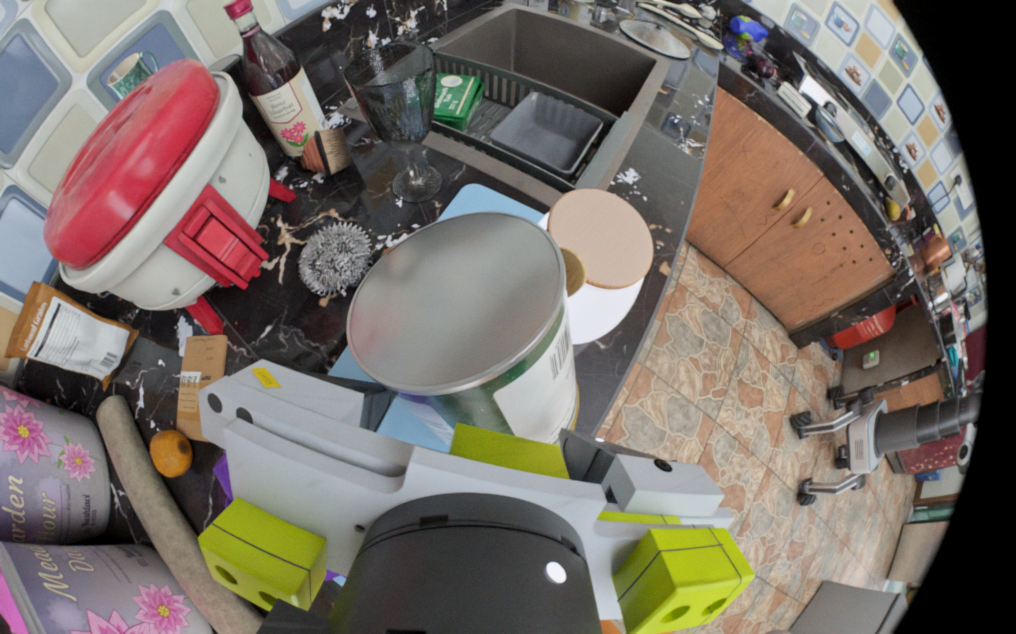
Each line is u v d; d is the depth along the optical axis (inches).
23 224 7.47
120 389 13.87
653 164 14.51
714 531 2.09
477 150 16.49
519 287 4.89
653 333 40.73
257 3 12.08
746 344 37.64
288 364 13.13
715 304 40.54
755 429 33.18
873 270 15.27
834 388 29.15
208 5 9.93
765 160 23.50
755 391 35.04
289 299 14.14
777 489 28.77
